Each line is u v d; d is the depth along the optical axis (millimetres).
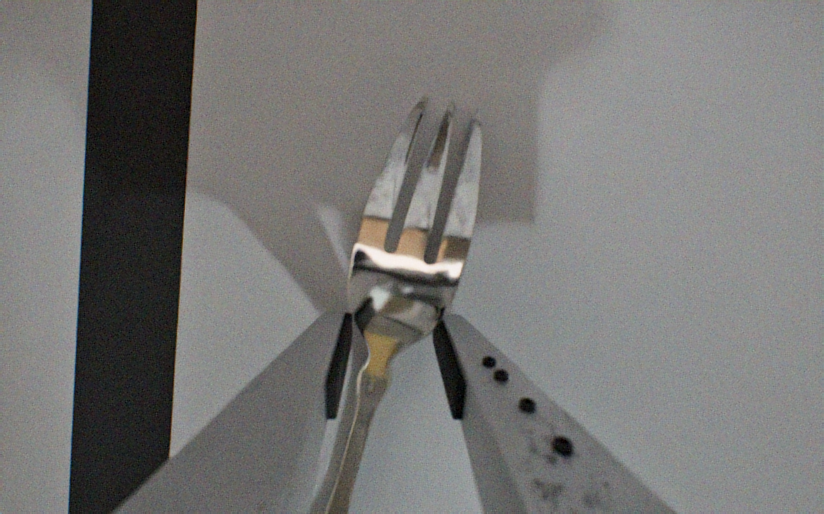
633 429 105
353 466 97
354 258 80
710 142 101
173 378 105
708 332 104
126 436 106
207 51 101
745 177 102
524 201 102
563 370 105
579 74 100
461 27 100
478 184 84
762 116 101
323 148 102
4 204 103
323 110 101
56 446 106
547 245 103
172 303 104
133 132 101
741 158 101
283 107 101
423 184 83
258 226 103
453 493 107
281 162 102
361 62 101
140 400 105
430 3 100
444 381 79
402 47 100
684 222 102
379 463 106
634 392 105
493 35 100
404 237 80
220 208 103
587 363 104
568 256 103
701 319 104
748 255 103
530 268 103
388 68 101
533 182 102
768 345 104
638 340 104
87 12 100
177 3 100
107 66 101
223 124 102
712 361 104
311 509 107
